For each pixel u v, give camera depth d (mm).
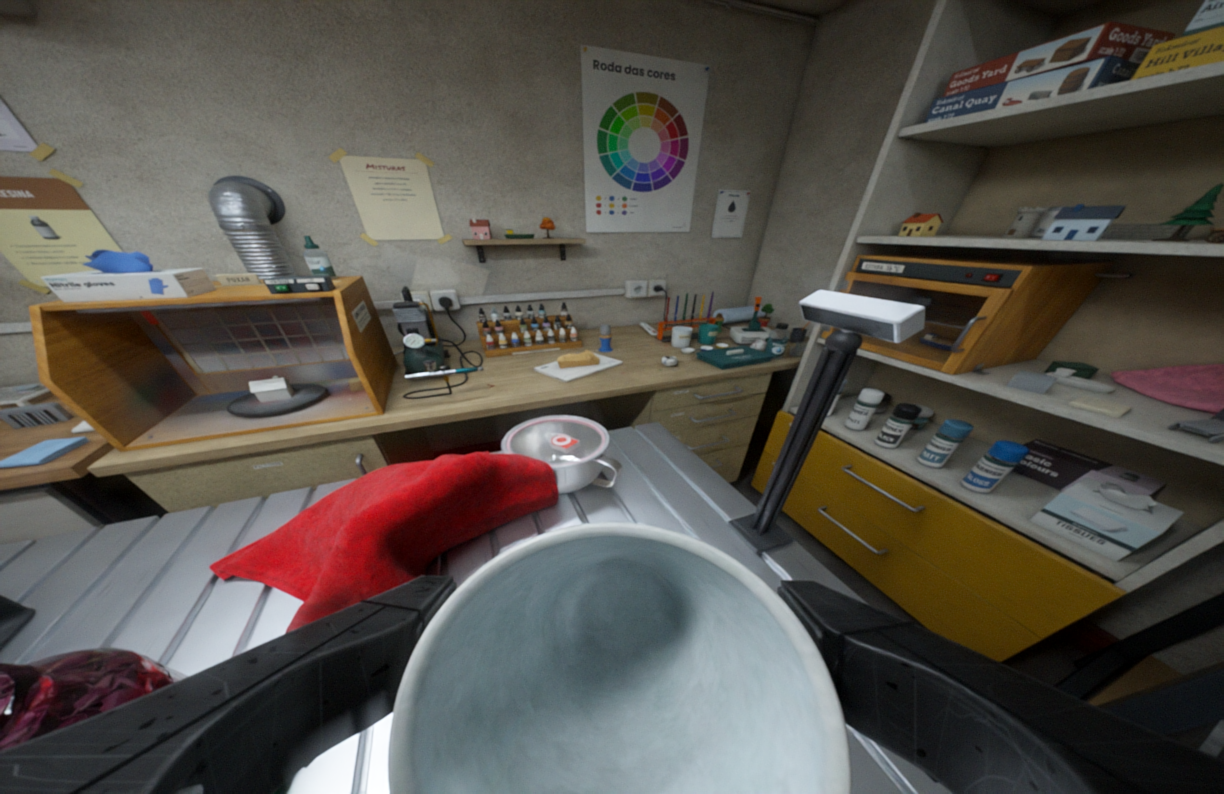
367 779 281
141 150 865
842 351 319
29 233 876
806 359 1119
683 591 125
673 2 1040
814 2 1102
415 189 1080
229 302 712
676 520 529
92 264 648
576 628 140
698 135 1262
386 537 356
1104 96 542
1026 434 956
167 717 52
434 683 74
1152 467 785
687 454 680
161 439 725
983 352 788
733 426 1281
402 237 1137
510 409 897
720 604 99
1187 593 790
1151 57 530
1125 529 648
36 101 778
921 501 891
